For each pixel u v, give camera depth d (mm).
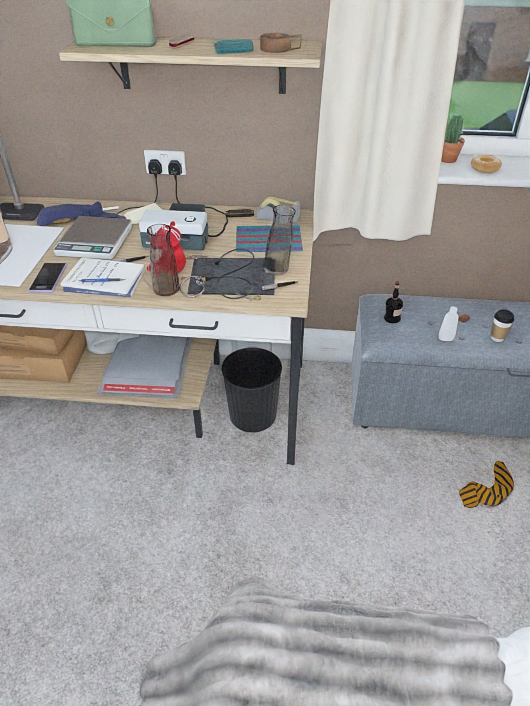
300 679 946
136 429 2320
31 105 2010
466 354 1998
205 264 1851
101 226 1982
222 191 2150
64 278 1755
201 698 932
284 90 1890
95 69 1910
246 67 1860
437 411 2172
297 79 1868
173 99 1949
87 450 2240
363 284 2357
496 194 2053
